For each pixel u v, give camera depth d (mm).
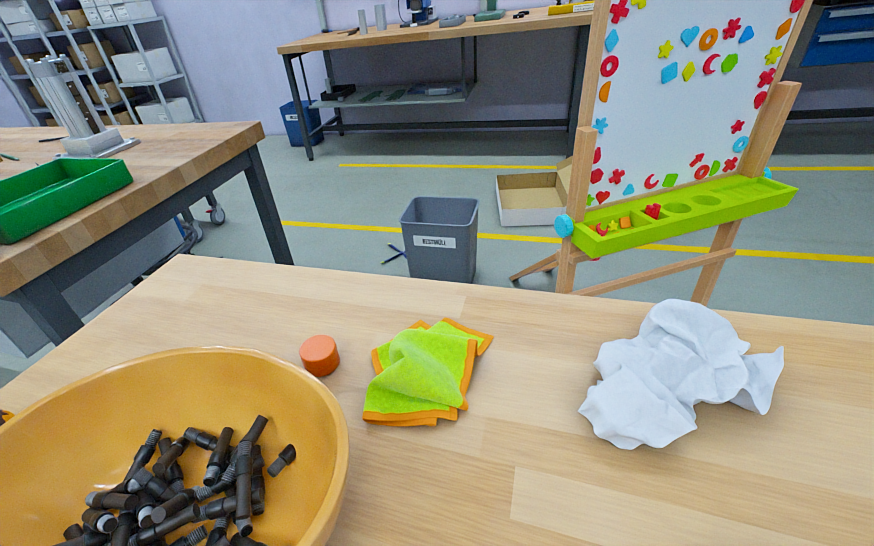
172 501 296
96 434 352
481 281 1918
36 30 3848
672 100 949
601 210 1055
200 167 997
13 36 3978
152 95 4513
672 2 828
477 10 3125
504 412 380
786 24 914
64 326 750
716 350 398
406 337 421
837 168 2351
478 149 3286
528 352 434
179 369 361
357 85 3757
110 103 4191
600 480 322
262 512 318
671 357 355
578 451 342
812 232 1914
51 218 743
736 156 1091
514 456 345
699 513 296
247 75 4053
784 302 1588
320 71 3792
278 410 347
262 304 559
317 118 3841
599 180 1010
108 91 4125
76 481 340
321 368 435
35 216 720
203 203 3084
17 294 698
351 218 2589
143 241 1311
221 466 328
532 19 2474
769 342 408
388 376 385
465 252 1716
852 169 2322
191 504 318
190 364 360
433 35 2645
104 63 4082
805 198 2147
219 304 571
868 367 375
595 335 442
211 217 2666
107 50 4096
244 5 3668
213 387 365
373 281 570
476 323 479
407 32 2740
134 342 527
